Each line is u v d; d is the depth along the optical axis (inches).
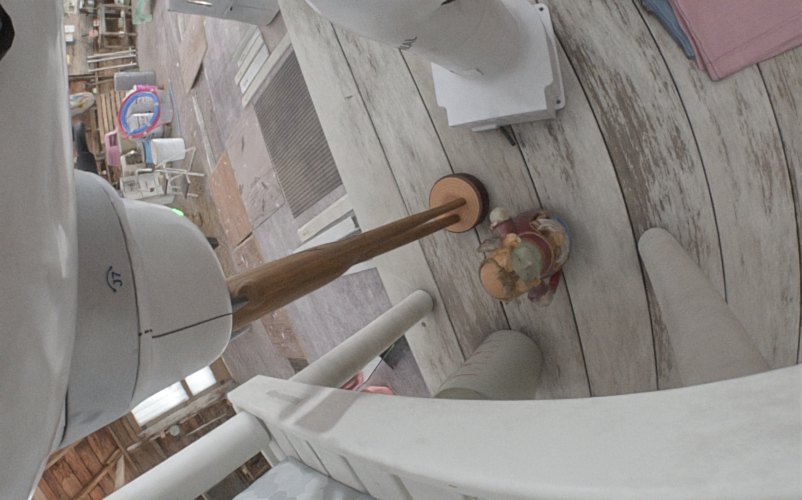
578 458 2.78
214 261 4.08
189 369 3.26
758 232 7.89
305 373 11.61
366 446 4.67
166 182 98.88
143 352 2.17
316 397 7.43
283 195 78.09
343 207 64.59
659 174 9.99
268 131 74.34
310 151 66.60
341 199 64.56
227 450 7.97
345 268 8.35
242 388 10.27
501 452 3.45
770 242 7.62
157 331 2.61
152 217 3.25
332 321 81.83
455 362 19.33
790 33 4.82
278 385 9.34
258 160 80.82
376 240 9.31
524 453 3.26
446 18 5.89
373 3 4.54
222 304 3.94
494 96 10.40
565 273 13.66
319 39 17.74
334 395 7.20
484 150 14.22
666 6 7.20
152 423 134.12
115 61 151.37
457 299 17.80
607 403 3.37
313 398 7.42
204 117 103.22
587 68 10.33
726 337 3.59
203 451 7.51
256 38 67.47
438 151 15.65
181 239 3.54
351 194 20.17
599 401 3.49
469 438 3.99
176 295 3.05
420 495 4.65
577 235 12.83
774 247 7.53
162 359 2.66
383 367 75.02
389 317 15.99
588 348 13.88
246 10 53.21
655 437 2.45
